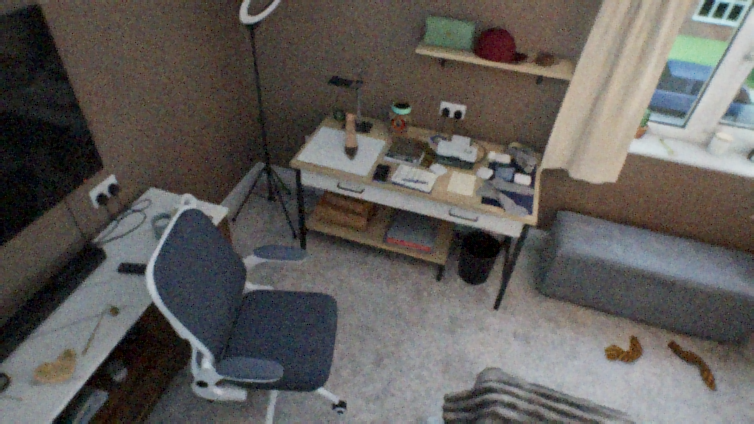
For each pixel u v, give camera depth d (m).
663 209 2.677
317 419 2.209
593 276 2.583
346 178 2.440
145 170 2.301
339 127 2.789
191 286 1.696
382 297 2.776
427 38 2.360
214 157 2.878
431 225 2.910
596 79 2.266
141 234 2.083
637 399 2.358
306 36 2.711
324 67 2.801
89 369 1.587
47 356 1.615
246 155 3.270
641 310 2.626
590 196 2.775
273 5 2.360
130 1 1.955
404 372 2.415
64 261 1.950
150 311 1.904
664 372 2.481
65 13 1.682
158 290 1.539
